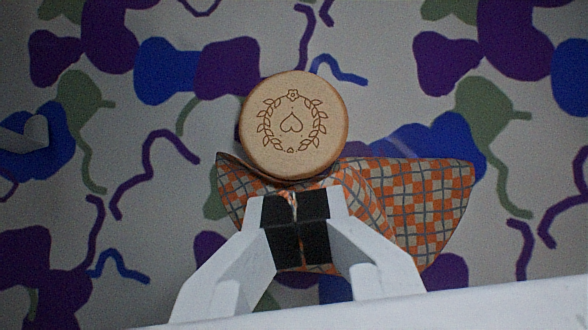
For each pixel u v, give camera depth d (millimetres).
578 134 177
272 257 89
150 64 205
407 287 60
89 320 194
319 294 183
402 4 193
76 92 208
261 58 198
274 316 51
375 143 187
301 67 195
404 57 190
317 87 149
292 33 198
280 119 150
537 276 173
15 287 200
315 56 195
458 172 171
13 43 215
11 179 207
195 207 194
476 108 183
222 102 198
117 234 197
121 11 210
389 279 62
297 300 183
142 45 206
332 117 148
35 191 205
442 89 186
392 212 172
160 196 197
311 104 149
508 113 181
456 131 183
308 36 196
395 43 191
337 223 79
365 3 195
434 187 171
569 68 180
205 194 194
